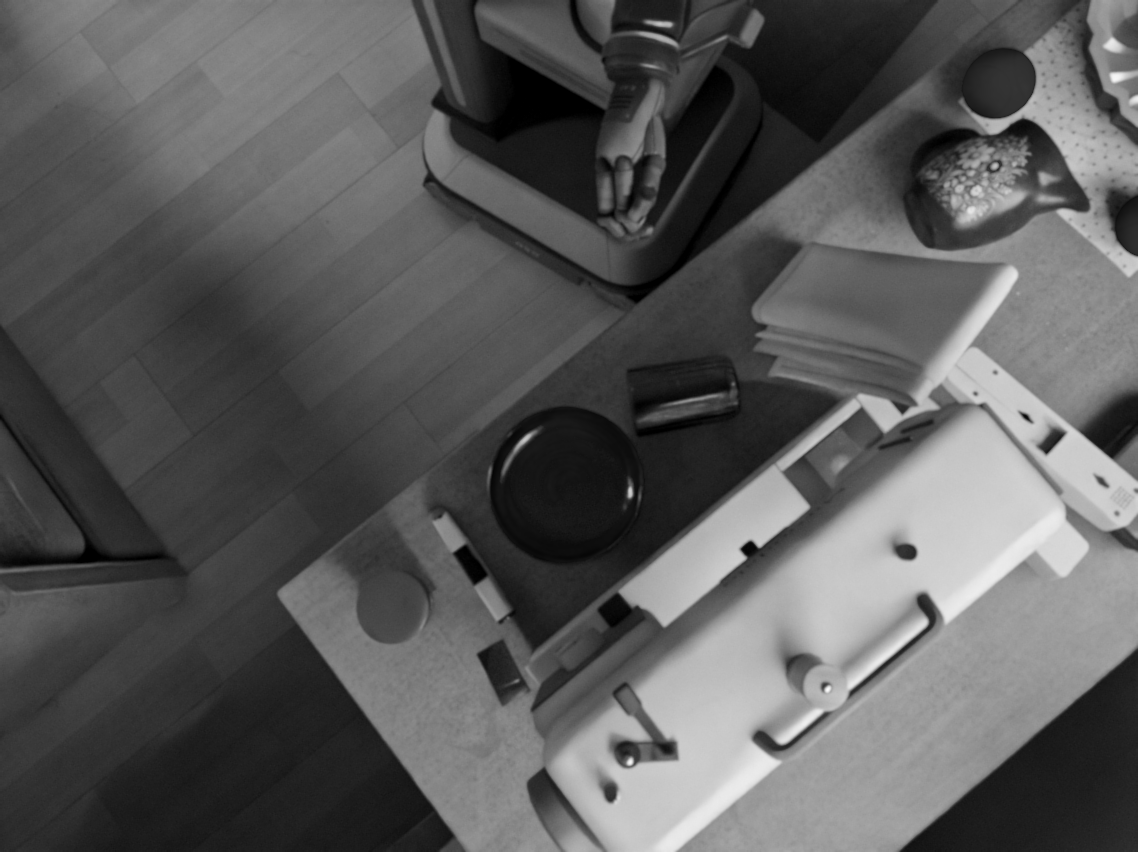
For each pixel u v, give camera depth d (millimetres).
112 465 1685
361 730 1618
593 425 899
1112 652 882
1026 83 887
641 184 736
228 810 1609
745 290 933
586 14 1089
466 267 1707
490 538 912
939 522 608
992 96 894
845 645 601
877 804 873
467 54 1252
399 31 1764
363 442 1676
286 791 1610
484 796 884
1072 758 1121
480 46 1244
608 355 930
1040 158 838
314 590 911
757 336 921
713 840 874
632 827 592
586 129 1473
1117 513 814
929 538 607
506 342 1689
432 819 1525
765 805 876
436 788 886
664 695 600
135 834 1609
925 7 1739
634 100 741
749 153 1601
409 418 1678
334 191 1732
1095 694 1212
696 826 595
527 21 1136
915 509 609
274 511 1666
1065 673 882
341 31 1768
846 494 623
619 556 906
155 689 1636
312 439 1679
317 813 1604
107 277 1726
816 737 579
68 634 1323
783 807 875
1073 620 887
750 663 601
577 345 1685
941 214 855
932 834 1196
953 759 876
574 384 927
